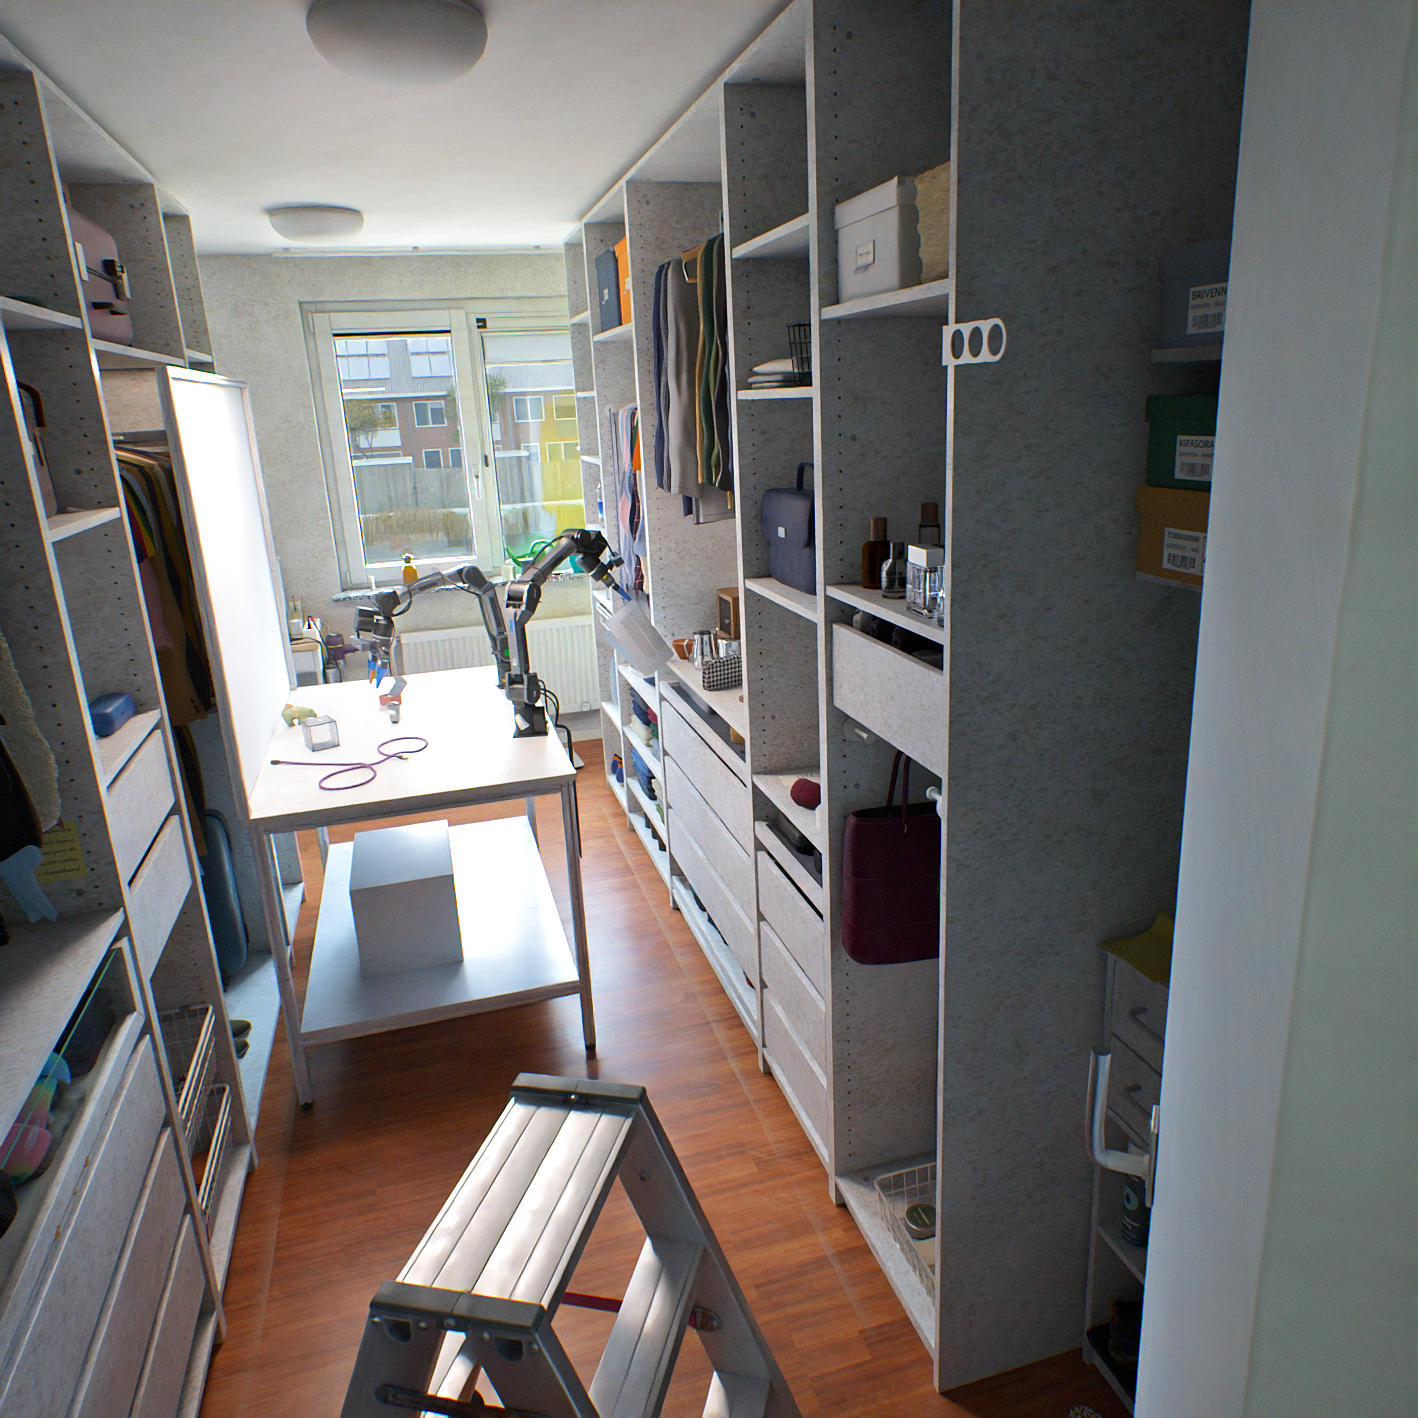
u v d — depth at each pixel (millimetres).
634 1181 1557
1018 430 1447
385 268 4777
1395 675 106
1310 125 183
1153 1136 919
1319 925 115
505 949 3040
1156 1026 1610
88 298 2263
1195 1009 370
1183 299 1335
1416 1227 120
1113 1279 1888
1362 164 114
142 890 1929
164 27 1896
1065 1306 1923
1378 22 110
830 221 1779
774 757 2566
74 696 1693
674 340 2941
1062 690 1576
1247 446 314
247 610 2954
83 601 2109
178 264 3284
